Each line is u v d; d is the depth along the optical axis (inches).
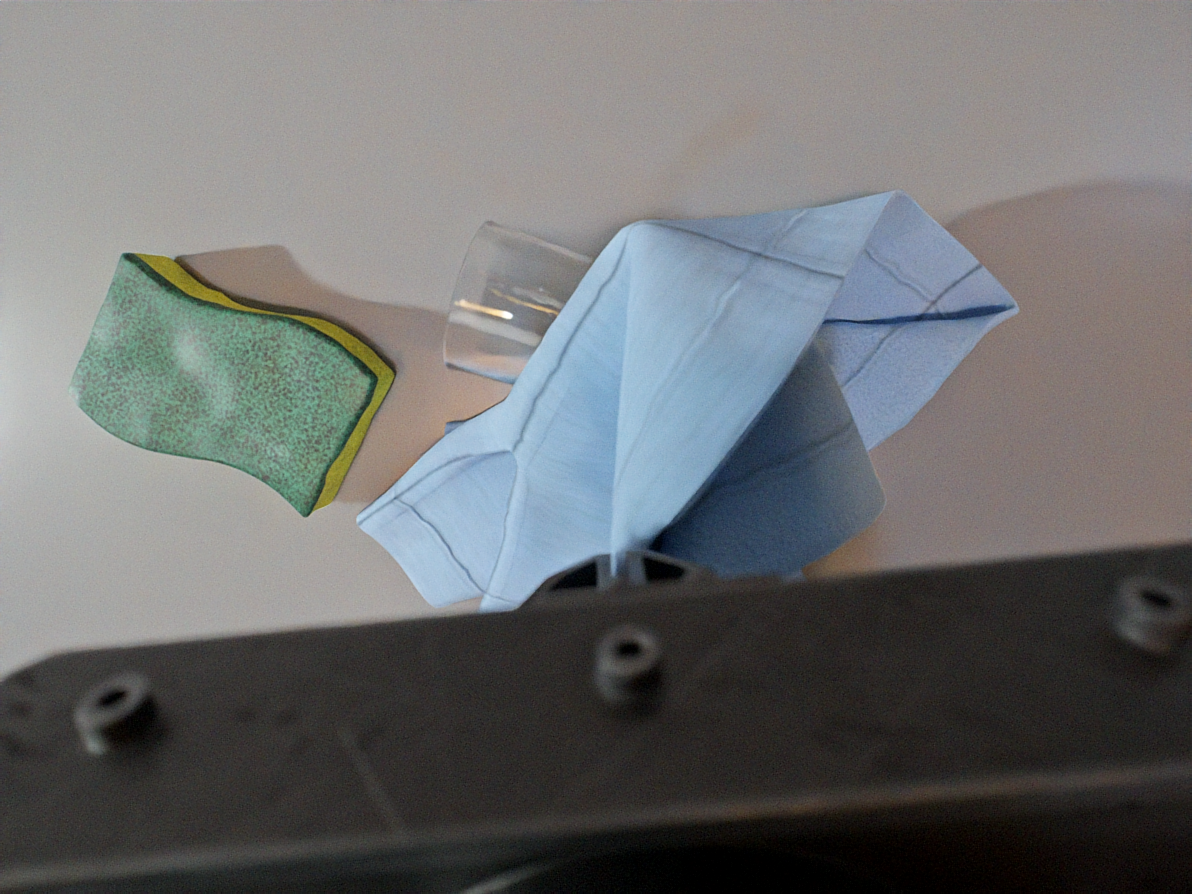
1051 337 10.88
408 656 2.19
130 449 12.14
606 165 10.94
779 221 8.43
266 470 10.94
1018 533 11.34
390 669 2.15
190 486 12.16
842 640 2.08
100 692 2.04
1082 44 10.26
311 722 1.99
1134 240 10.60
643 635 2.04
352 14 10.87
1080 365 10.91
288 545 12.20
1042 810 2.20
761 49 10.56
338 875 2.23
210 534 12.26
